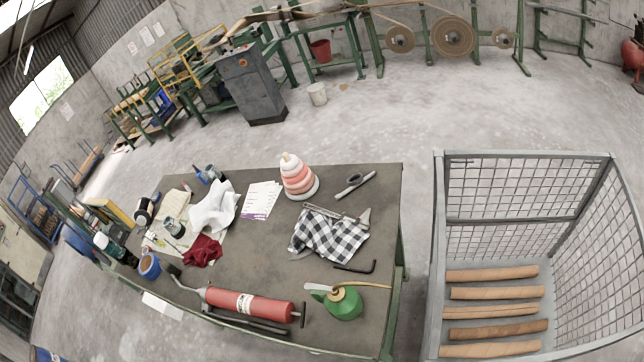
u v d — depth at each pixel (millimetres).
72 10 2931
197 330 1549
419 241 1559
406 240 1592
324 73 3346
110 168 4022
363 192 827
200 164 2833
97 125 4970
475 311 1038
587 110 1690
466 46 2388
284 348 1355
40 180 3385
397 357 1164
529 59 2460
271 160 2466
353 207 802
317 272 699
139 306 1796
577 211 741
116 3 3035
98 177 4056
